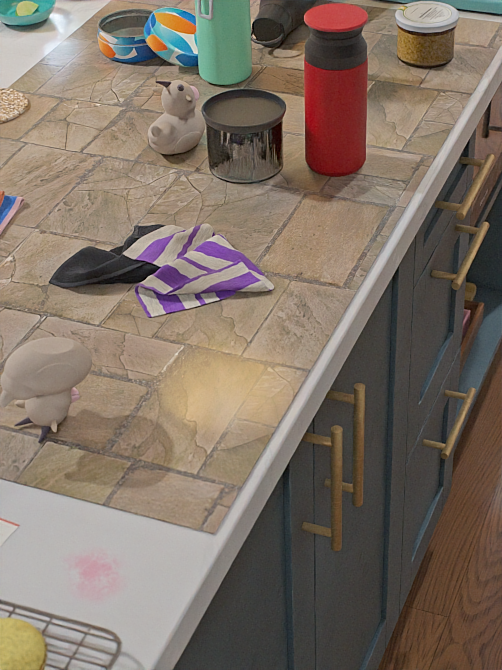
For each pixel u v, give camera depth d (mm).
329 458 1540
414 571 2189
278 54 1910
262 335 1377
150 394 1307
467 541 2413
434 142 1690
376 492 1844
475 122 1789
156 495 1193
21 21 1999
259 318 1401
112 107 1796
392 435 1835
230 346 1364
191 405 1291
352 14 1544
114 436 1259
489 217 2728
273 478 1243
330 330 1380
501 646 2219
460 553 2390
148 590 1106
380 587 1996
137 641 1063
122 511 1181
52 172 1661
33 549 1148
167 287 1440
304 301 1423
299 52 1913
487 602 2296
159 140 1651
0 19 2009
